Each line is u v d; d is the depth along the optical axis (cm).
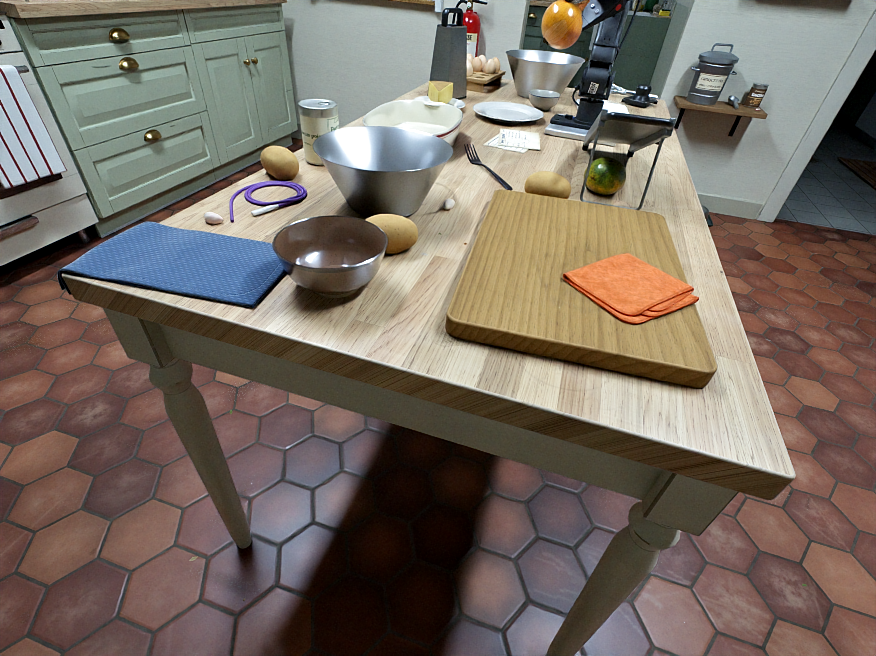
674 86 257.8
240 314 53.3
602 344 49.4
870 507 128.9
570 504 122.9
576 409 45.2
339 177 69.3
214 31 239.3
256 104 281.8
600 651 96.8
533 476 128.9
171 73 221.4
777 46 235.1
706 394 48.2
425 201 82.4
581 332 50.9
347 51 300.7
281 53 292.7
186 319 54.5
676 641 99.3
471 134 117.3
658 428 44.1
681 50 247.6
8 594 97.9
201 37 232.5
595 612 71.3
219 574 103.4
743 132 260.8
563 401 46.0
